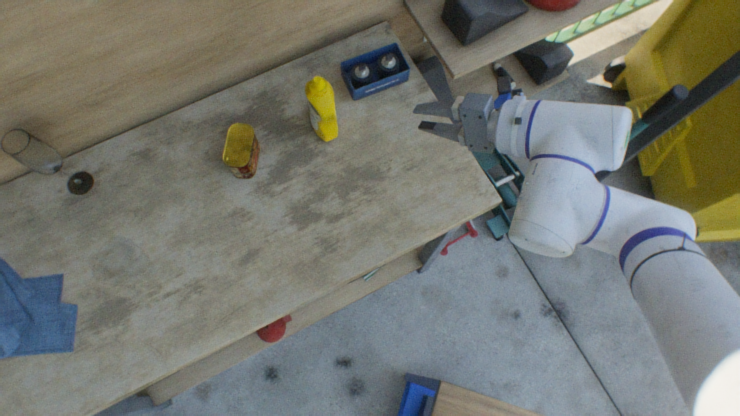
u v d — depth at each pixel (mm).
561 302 1903
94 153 1097
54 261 1019
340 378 1803
